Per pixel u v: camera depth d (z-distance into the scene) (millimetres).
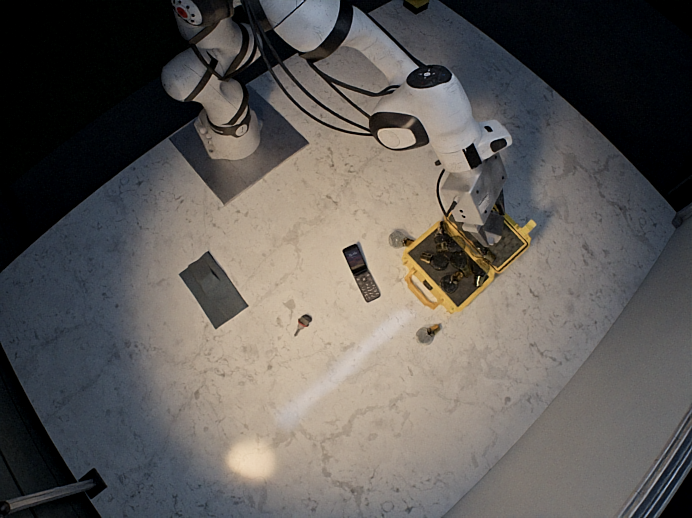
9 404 1047
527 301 1126
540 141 1299
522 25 2710
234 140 1174
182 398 1030
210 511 939
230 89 1036
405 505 954
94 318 1090
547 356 1077
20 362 1040
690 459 435
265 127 1280
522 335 1095
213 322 1094
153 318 1095
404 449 1000
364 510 950
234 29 856
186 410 1020
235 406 1028
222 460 983
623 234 1199
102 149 2309
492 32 2666
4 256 1640
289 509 948
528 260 1165
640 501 422
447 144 696
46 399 1011
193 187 1221
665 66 2681
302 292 1126
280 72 1366
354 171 1245
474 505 869
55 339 1066
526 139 1300
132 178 1230
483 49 1427
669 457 441
